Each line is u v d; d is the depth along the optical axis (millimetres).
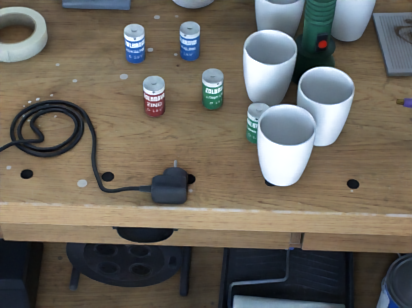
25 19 1475
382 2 1533
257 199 1239
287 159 1192
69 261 1925
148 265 1760
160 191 1209
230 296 1821
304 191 1249
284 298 1836
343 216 1227
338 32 1448
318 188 1253
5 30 1478
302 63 1362
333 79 1287
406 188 1254
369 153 1298
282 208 1229
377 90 1387
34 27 1468
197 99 1371
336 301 1829
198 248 1950
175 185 1214
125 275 1795
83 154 1294
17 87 1387
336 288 1844
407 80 1402
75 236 1385
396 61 1420
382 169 1277
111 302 1856
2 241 1763
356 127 1333
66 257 1932
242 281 1838
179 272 1907
